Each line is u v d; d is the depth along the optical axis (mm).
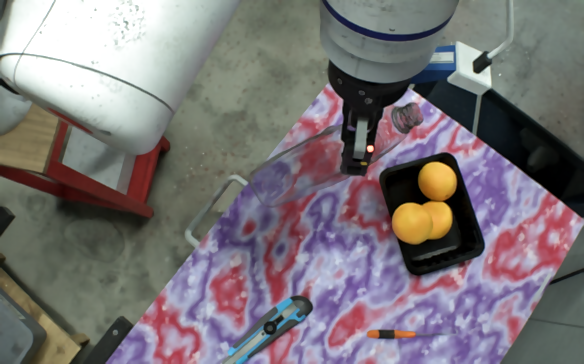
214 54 1852
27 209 1721
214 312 781
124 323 1587
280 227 811
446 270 796
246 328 776
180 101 261
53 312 1641
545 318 1002
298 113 1799
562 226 811
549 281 790
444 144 843
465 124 1299
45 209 1721
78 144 1514
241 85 1824
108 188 1274
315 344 771
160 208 1723
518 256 800
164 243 1696
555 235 808
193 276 794
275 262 799
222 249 804
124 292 1658
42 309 1513
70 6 208
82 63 206
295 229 811
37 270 1672
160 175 1749
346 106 426
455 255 765
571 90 885
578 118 873
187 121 1793
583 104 879
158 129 248
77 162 1501
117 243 1695
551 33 912
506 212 817
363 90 370
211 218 1715
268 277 794
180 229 1707
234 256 801
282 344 771
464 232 793
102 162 1501
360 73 338
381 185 776
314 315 781
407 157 838
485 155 839
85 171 1495
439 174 750
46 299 1650
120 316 1611
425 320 778
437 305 783
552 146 925
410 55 314
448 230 767
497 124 1299
